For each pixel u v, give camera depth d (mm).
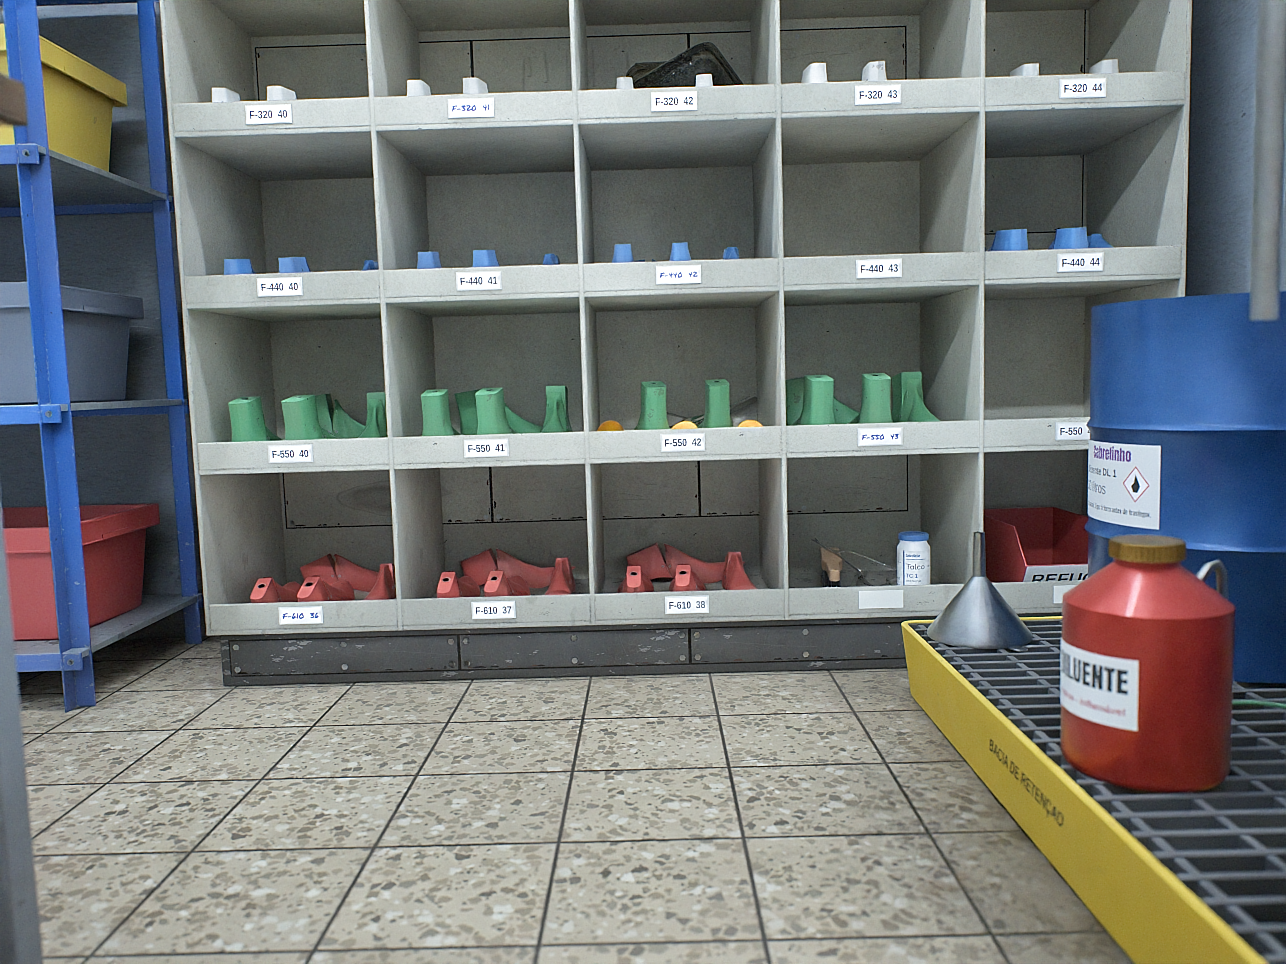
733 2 2266
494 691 2049
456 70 2399
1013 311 2446
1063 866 1217
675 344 2460
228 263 2033
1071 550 2347
